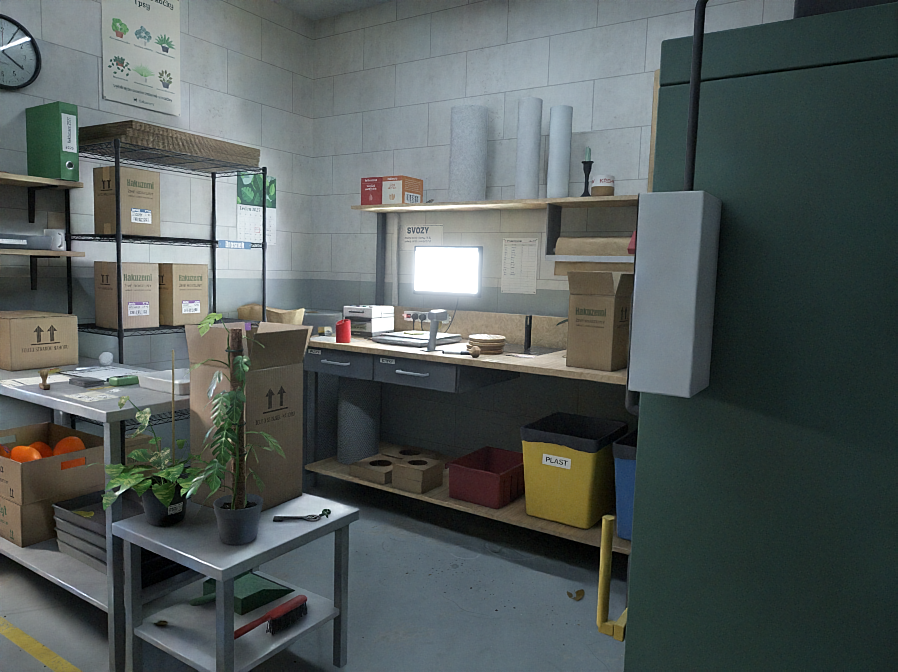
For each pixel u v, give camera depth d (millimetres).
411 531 3220
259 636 1921
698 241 998
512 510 2993
